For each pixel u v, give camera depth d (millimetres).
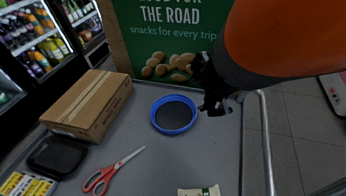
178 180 483
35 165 524
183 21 602
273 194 371
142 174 499
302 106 1713
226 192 455
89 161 535
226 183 471
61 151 560
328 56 110
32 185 466
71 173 492
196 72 370
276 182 1226
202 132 592
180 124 615
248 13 134
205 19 576
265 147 451
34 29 1572
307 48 109
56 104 594
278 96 1827
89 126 521
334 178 1226
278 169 1289
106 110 591
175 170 503
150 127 617
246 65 168
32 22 1547
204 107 357
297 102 1754
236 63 179
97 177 499
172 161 523
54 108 580
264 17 120
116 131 611
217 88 264
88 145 576
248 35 142
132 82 799
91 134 533
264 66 151
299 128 1534
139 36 699
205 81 278
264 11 119
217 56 208
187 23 603
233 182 472
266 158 430
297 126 1550
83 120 537
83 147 556
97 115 551
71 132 558
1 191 451
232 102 684
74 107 574
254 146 1432
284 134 1498
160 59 758
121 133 604
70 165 525
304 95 1819
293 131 1515
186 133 592
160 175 495
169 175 494
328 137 1458
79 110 566
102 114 572
